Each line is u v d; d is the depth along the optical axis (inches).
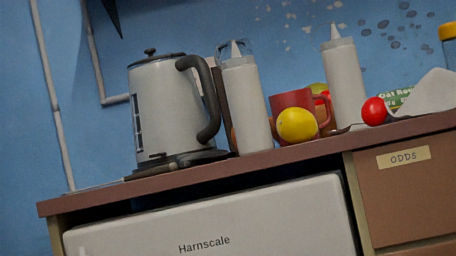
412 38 107.26
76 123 112.57
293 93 91.74
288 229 87.60
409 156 86.35
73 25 112.55
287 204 87.60
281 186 87.81
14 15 113.52
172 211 89.13
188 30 110.70
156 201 111.33
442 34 96.58
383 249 87.43
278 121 89.44
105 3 108.55
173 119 98.54
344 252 86.93
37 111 113.20
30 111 113.32
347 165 87.83
